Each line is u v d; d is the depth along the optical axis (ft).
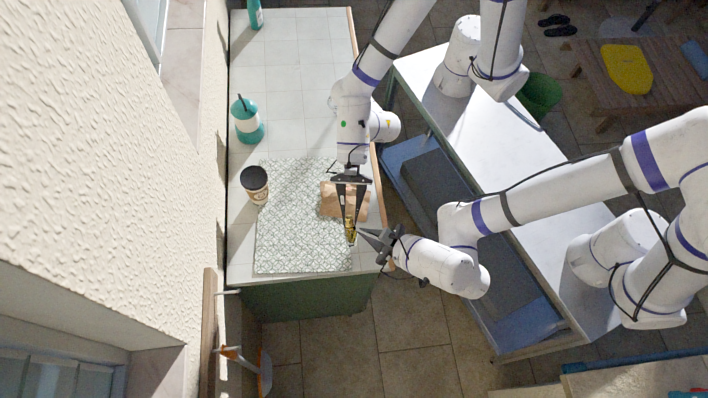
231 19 6.134
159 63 4.114
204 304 3.496
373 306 7.258
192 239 3.378
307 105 5.513
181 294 2.989
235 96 5.491
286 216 4.743
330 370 6.735
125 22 2.391
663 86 8.778
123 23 2.361
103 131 2.019
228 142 5.358
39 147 1.521
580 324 4.455
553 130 9.366
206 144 4.136
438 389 6.727
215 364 3.508
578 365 5.092
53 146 1.606
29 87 1.492
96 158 1.930
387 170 8.015
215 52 4.986
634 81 8.632
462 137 5.476
